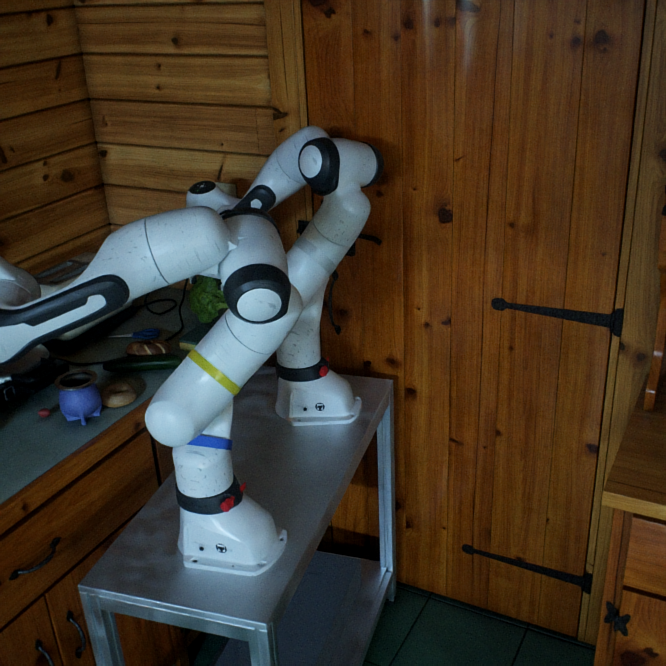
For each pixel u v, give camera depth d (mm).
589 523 2210
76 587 1833
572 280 1958
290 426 2050
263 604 1496
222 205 2079
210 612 1483
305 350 2010
